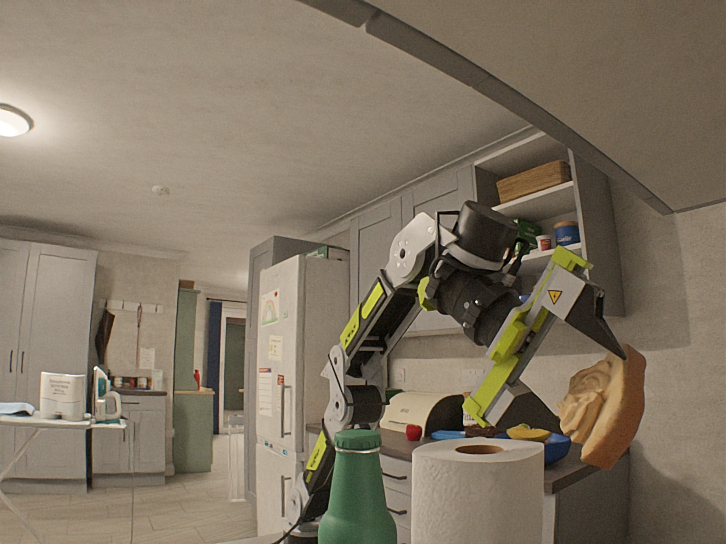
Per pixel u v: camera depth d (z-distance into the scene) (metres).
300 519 0.660
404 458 1.576
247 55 1.436
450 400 1.991
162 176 2.447
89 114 1.708
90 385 3.551
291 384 2.288
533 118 0.317
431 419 1.906
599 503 1.217
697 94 0.257
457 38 0.232
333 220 3.319
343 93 1.702
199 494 3.365
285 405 2.323
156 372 3.812
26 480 2.646
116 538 2.231
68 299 3.104
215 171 2.418
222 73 1.530
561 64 0.248
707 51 0.212
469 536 0.288
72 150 2.023
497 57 0.247
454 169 2.368
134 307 3.931
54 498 2.670
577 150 0.364
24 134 1.793
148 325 4.003
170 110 1.754
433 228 0.443
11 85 1.398
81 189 2.560
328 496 0.679
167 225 3.408
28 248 2.942
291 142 2.112
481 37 0.230
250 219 3.304
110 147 2.037
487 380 0.403
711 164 0.362
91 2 1.076
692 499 1.170
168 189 2.635
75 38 1.220
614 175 0.411
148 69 1.455
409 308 0.575
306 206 3.037
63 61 1.325
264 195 2.816
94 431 3.170
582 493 1.155
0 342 2.703
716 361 1.202
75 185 2.487
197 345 6.331
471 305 0.391
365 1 0.209
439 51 0.246
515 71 0.260
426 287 0.434
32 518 2.217
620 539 1.298
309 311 2.391
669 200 0.466
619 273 1.534
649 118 0.298
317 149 2.193
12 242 2.864
